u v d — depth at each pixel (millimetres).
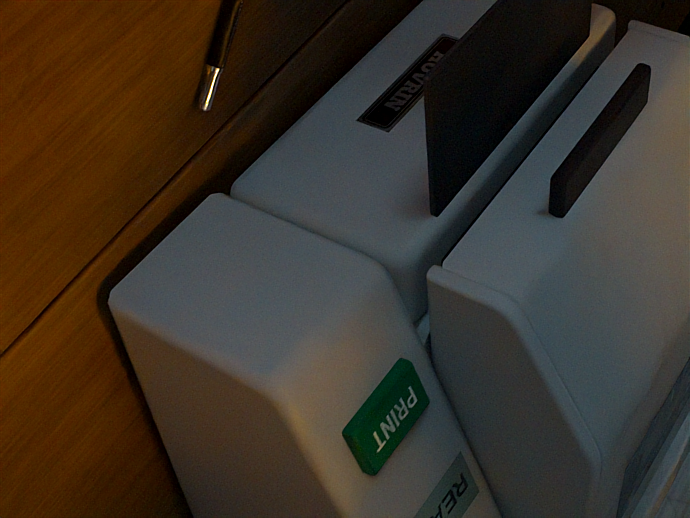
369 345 332
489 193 369
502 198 354
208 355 317
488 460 387
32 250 308
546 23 365
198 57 340
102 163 320
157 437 402
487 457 386
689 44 404
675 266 386
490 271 333
